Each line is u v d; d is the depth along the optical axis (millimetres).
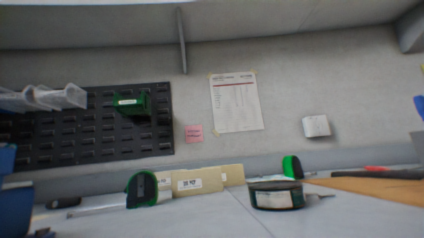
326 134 823
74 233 294
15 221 242
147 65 909
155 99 868
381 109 895
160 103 865
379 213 249
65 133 817
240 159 805
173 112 862
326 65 938
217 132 844
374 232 196
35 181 765
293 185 287
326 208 281
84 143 807
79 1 691
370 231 199
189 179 490
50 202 548
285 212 276
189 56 927
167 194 552
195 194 485
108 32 826
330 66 937
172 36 883
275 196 283
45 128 824
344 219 234
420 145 744
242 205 344
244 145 839
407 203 278
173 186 480
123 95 867
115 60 909
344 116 883
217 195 451
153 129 837
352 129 871
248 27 879
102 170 798
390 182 422
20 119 830
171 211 346
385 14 922
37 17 733
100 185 766
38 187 760
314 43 963
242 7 763
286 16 841
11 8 693
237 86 897
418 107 757
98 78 887
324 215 252
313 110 885
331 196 343
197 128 846
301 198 288
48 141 813
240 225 239
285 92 901
